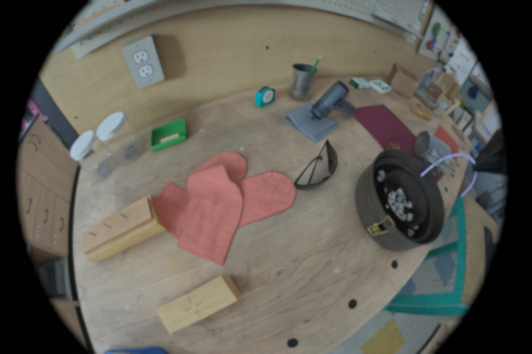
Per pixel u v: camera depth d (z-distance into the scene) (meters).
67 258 0.702
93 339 0.126
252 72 0.478
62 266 0.607
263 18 0.340
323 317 0.207
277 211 0.305
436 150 0.320
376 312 0.200
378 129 0.440
